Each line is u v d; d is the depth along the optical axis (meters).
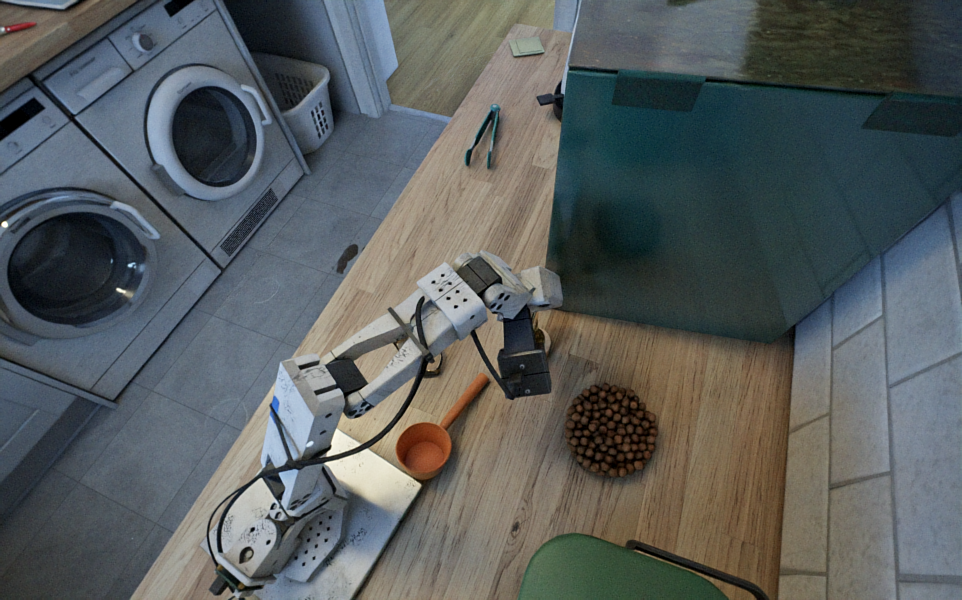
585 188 0.404
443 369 0.565
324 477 0.409
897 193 0.341
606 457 0.476
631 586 0.295
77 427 1.479
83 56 1.153
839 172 0.336
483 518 0.476
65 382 1.424
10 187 1.099
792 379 0.533
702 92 0.306
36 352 1.260
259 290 1.750
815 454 0.440
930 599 0.274
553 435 0.517
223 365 1.590
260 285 1.762
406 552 0.462
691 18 0.336
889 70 0.294
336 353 0.331
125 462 1.429
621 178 0.385
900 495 0.323
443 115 2.252
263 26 2.035
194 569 0.462
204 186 1.549
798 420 0.491
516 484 0.492
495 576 0.448
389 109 2.295
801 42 0.314
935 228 0.375
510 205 0.702
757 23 0.329
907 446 0.330
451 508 0.482
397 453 0.471
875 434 0.367
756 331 0.545
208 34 1.443
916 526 0.302
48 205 1.146
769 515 0.466
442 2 2.826
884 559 0.318
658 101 0.317
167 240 1.526
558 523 0.470
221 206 1.688
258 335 1.646
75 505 1.368
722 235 0.418
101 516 1.349
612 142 0.356
